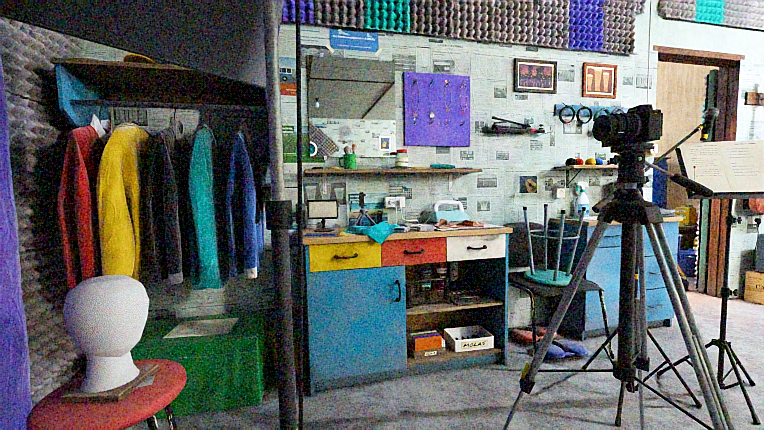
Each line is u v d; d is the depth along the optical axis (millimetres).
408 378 1830
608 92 2510
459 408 1569
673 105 4639
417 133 2164
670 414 1496
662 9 2549
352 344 1715
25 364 1192
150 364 993
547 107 2397
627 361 892
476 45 2235
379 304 1735
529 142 2383
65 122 1593
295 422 504
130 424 783
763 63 2879
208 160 1456
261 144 1956
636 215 832
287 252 484
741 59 2818
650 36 2568
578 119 2418
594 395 1645
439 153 2226
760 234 2840
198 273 1425
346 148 2029
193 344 1546
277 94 465
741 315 2608
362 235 1688
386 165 2143
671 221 2308
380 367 1760
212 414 1565
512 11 2233
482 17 2198
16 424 1145
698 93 4348
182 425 1494
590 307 2214
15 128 1331
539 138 2400
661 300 2359
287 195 2011
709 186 1551
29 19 523
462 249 1828
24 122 1341
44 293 1432
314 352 1671
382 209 2159
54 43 1561
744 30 2804
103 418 764
